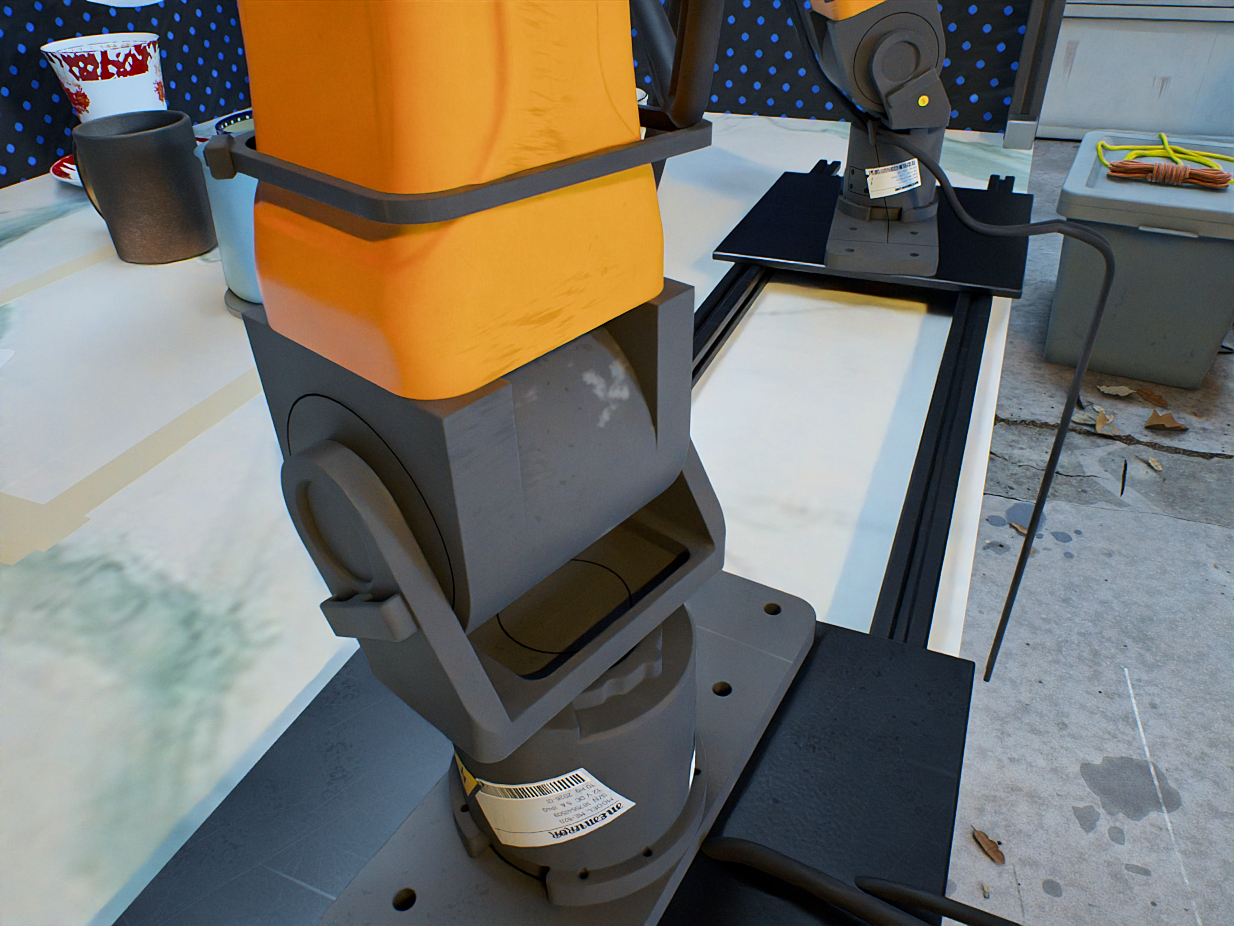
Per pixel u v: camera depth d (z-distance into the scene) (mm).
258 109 148
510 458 155
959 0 870
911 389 489
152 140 633
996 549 1598
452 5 119
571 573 214
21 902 258
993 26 870
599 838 207
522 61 128
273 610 358
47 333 583
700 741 244
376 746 269
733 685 272
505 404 149
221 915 226
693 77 150
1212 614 1447
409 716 278
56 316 605
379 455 160
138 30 963
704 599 303
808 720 272
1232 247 1823
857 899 215
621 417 181
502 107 130
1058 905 1057
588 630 198
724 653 283
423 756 265
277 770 263
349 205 131
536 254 145
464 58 123
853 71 544
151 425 481
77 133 632
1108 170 2077
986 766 1221
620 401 181
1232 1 3310
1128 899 1060
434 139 126
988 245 591
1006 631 1430
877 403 477
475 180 131
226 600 364
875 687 282
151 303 619
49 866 267
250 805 253
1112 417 1948
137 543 396
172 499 423
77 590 371
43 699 322
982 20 871
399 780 259
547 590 210
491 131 131
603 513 186
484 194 130
